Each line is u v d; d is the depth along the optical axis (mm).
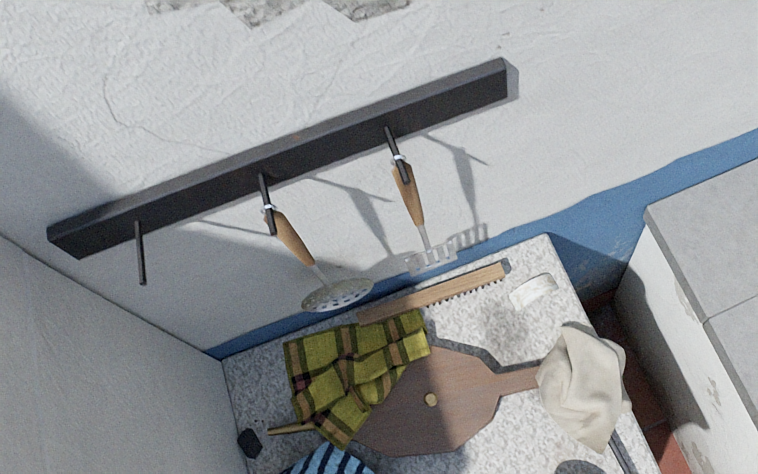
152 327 901
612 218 1301
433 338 1122
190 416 908
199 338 1026
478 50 685
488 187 966
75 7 450
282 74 600
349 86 653
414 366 1068
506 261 1180
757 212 1280
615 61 808
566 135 924
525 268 1172
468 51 680
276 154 665
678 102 975
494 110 796
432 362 1070
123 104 549
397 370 1054
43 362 607
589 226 1287
